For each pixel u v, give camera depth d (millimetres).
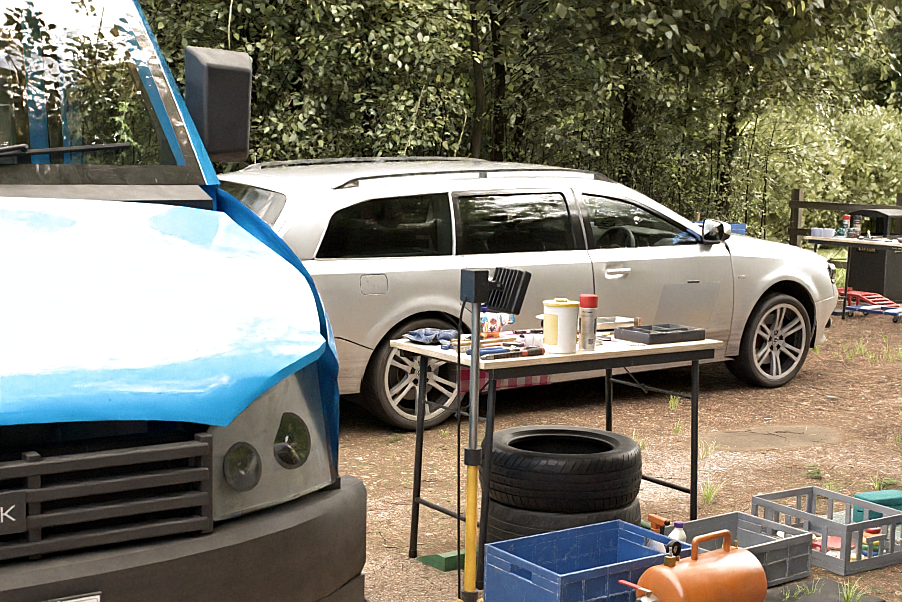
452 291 7247
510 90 13833
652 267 8098
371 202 7605
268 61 11340
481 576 4630
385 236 7636
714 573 4163
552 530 4854
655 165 14922
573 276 7739
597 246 8731
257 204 11514
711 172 15496
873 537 4940
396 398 7149
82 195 3169
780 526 4931
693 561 4189
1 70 4565
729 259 8487
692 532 4950
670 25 12178
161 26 10471
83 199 3147
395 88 11426
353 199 7076
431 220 9085
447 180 7488
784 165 20191
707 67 15077
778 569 4739
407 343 4863
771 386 8903
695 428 5116
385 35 11087
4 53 4565
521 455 4876
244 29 11228
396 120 11436
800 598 4521
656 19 12185
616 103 14386
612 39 13370
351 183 7136
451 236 7380
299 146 11017
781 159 19790
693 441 5124
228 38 11065
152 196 3293
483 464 4608
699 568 4154
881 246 11859
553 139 14657
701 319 8378
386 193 7200
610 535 4739
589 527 4677
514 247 8043
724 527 5057
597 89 13178
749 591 4224
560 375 7831
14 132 4612
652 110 14702
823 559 4949
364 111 11796
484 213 12201
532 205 9602
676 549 4219
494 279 3278
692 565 4160
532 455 4860
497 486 4943
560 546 4608
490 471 4604
